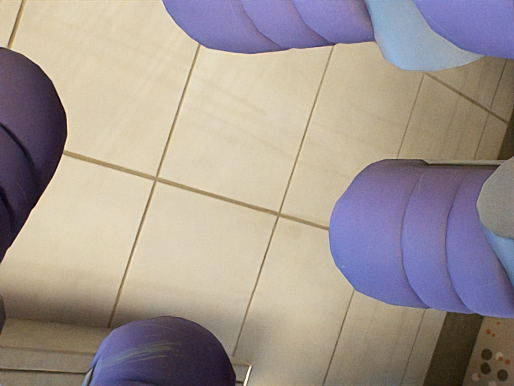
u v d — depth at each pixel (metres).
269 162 0.831
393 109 0.957
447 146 1.056
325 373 0.984
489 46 0.104
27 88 0.125
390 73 0.937
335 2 0.116
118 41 0.672
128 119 0.697
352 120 0.908
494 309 0.141
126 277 0.735
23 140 0.122
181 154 0.747
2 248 0.118
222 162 0.785
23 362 0.585
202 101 0.750
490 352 1.227
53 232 0.671
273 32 0.124
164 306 0.776
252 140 0.806
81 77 0.655
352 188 0.153
